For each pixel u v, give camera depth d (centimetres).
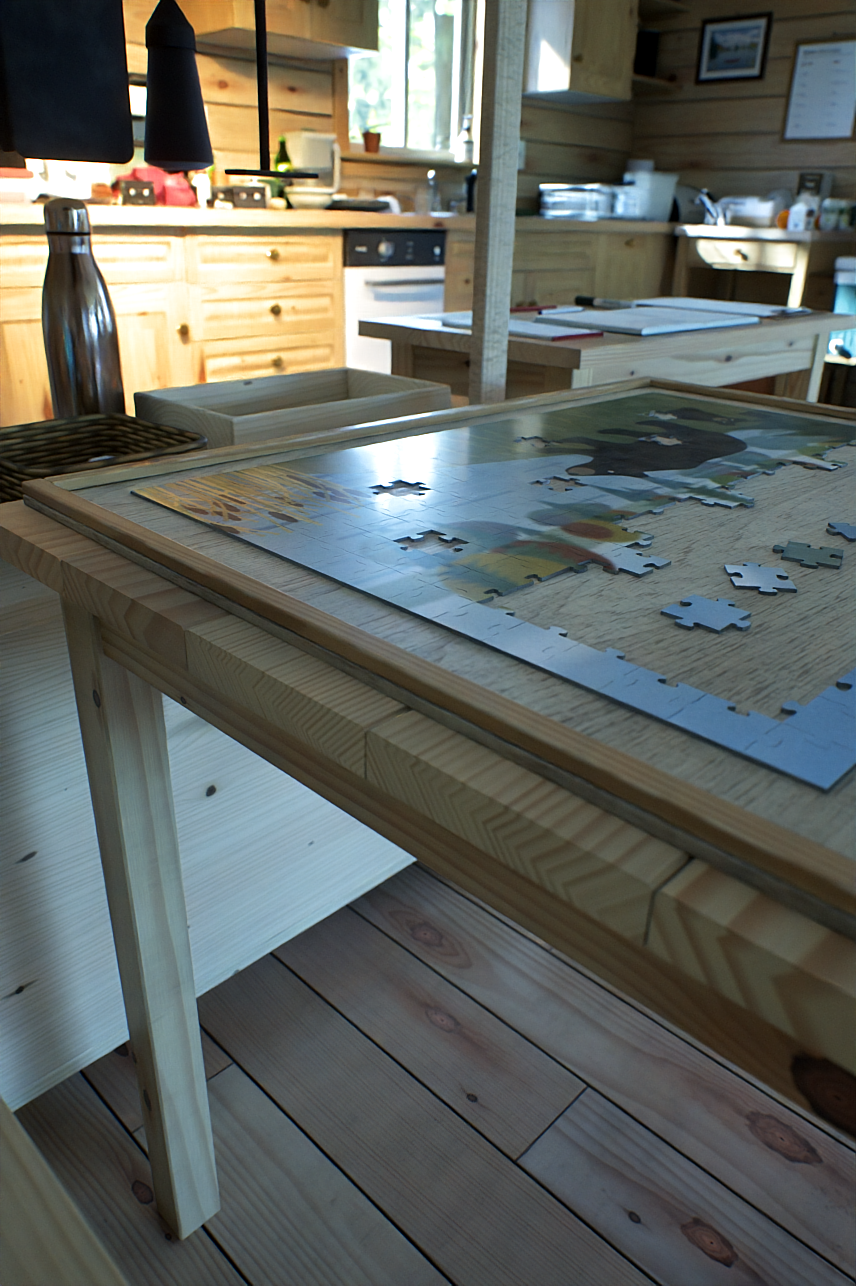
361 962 121.1
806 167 408.0
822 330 159.5
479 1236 88.6
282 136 304.7
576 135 430.5
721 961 26.6
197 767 94.1
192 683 53.7
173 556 48.2
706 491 65.1
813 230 391.3
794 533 57.5
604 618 44.4
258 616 43.6
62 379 99.0
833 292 375.7
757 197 393.1
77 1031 93.4
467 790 32.4
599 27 373.2
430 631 42.4
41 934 86.5
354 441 77.5
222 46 295.6
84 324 96.9
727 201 390.1
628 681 37.9
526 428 83.1
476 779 32.6
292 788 105.4
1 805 79.4
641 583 48.8
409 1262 86.2
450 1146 97.3
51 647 78.2
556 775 32.2
